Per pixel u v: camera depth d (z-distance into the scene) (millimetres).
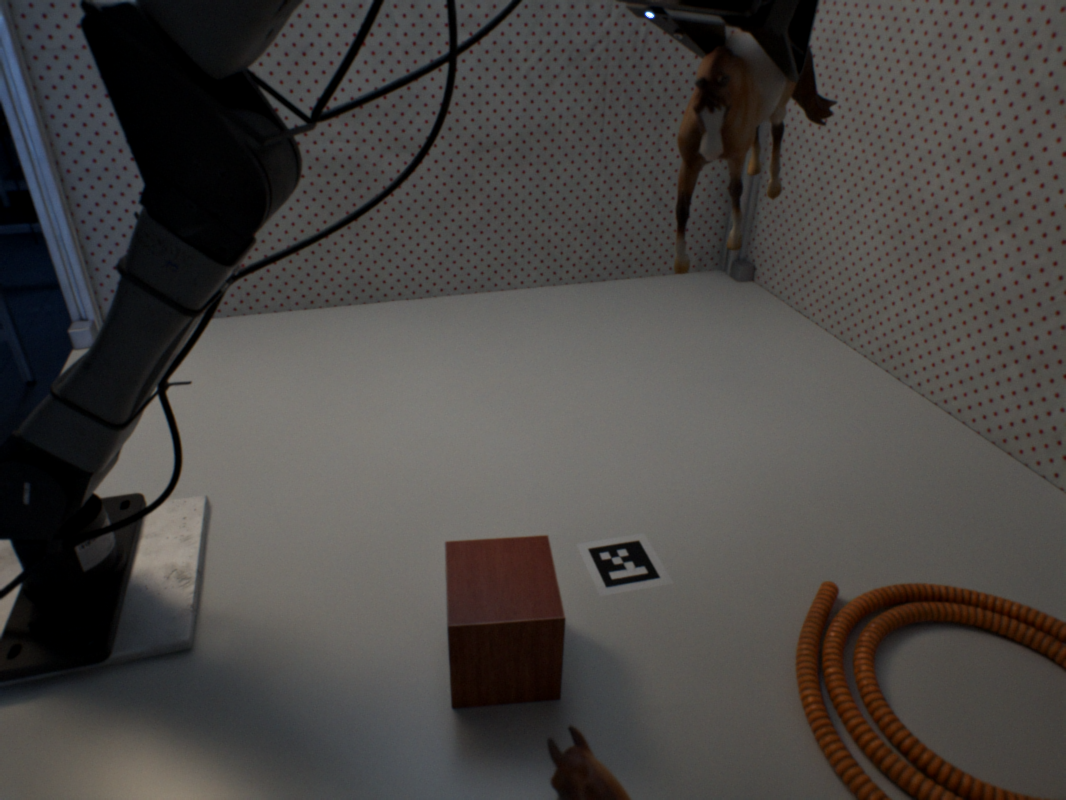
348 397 869
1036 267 732
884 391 902
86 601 562
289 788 460
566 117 1052
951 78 798
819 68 994
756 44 481
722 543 661
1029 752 489
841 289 1009
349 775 468
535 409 853
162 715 502
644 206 1155
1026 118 722
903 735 483
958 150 802
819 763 480
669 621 581
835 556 648
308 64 929
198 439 789
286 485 723
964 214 805
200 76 437
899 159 882
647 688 527
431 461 761
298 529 668
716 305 1120
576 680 532
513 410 850
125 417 489
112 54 368
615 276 1202
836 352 991
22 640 530
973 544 665
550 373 927
